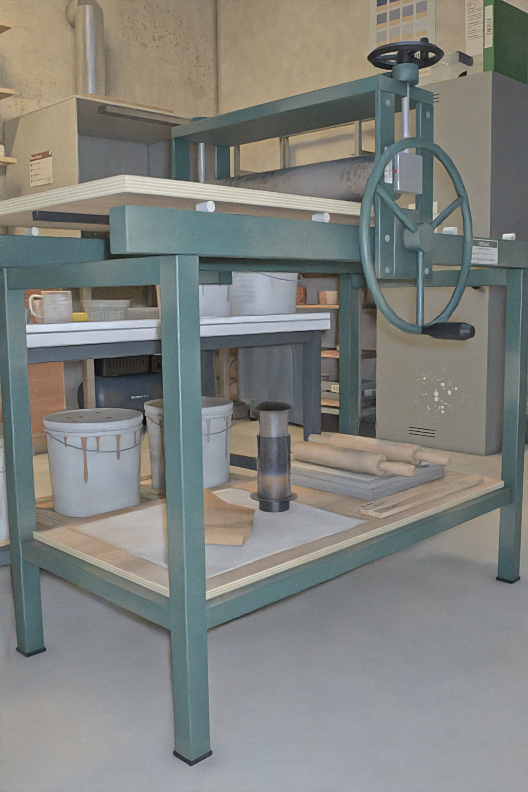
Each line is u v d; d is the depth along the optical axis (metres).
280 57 4.359
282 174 1.525
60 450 2.065
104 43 4.153
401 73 1.323
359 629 1.594
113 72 4.213
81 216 1.215
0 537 1.863
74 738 1.200
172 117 3.726
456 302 1.445
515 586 1.812
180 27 4.506
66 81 4.013
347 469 1.773
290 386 2.466
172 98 4.513
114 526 1.490
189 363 1.061
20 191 3.730
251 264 1.816
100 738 1.201
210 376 2.653
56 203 1.091
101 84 3.958
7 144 3.780
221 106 4.743
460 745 1.169
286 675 1.403
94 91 3.934
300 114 1.468
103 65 3.966
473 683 1.359
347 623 1.624
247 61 4.547
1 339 1.413
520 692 1.323
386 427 3.633
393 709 1.279
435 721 1.238
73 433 2.036
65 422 2.046
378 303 1.281
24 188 3.699
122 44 4.236
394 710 1.275
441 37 3.625
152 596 1.179
